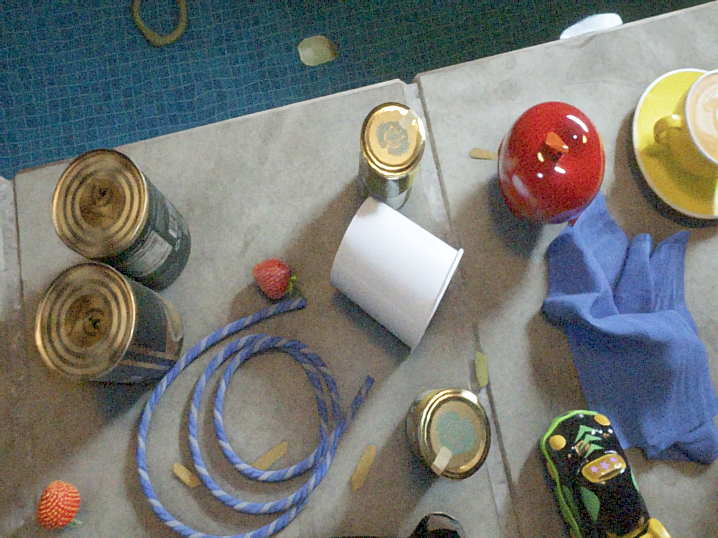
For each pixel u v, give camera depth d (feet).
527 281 1.737
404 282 1.426
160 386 1.613
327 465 1.562
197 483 1.580
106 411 1.621
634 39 1.925
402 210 1.775
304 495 1.535
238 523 1.570
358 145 1.816
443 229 1.776
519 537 1.594
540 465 1.624
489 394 1.670
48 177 1.761
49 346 1.261
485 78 1.876
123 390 1.634
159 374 1.582
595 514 1.410
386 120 1.450
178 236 1.593
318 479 1.544
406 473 1.612
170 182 1.770
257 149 1.802
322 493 1.593
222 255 1.727
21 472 1.589
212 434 1.617
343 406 1.645
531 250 1.758
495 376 1.673
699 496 1.621
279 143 1.809
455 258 1.450
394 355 1.681
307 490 1.536
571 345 1.693
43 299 1.279
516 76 1.882
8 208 1.746
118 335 1.270
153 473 1.590
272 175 1.786
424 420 1.302
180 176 1.775
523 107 1.859
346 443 1.624
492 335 1.698
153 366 1.487
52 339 1.263
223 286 1.707
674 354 1.550
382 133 1.442
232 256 1.727
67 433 1.605
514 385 1.669
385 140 1.438
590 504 1.417
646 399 1.603
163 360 1.533
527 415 1.653
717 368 1.699
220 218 1.751
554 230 1.774
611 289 1.733
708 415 1.604
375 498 1.595
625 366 1.637
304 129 1.822
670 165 1.799
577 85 1.882
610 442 1.479
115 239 1.316
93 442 1.602
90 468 1.587
